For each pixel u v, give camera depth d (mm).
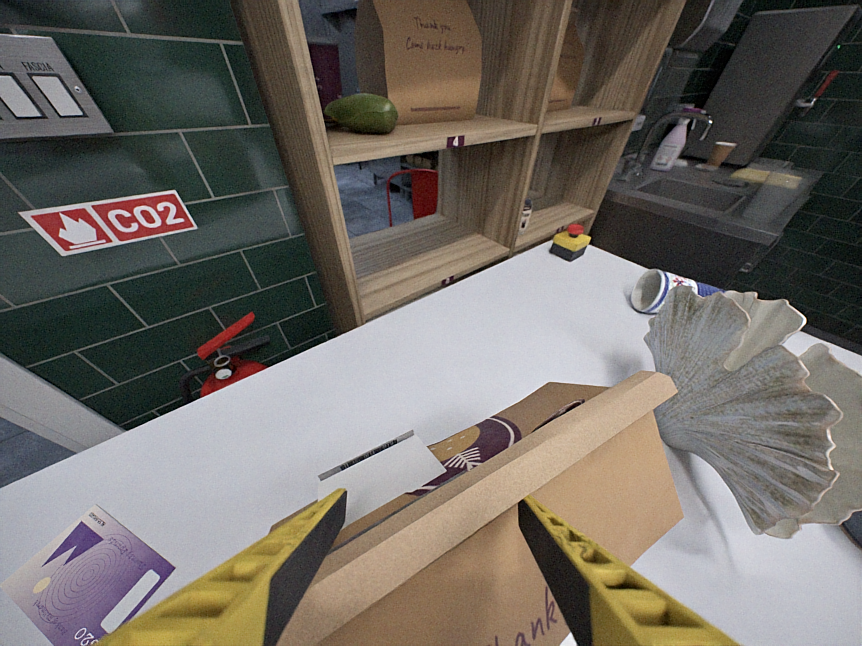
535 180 1395
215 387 575
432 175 1604
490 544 141
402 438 241
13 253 395
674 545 310
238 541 302
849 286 1659
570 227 735
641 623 68
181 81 406
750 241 987
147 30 367
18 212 379
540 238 1058
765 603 279
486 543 140
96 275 458
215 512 320
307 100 398
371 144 496
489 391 449
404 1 568
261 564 79
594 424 151
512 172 833
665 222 1146
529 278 694
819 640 263
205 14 389
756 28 1360
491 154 862
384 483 183
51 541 298
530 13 635
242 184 513
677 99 1476
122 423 603
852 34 1354
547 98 692
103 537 301
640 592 72
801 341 555
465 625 133
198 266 537
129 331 524
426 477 176
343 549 114
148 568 284
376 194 3722
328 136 536
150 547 297
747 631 265
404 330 546
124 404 586
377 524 125
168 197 461
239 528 310
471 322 569
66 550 292
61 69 323
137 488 336
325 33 4469
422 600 127
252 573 79
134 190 434
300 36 360
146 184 438
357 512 163
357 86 4463
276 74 427
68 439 555
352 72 4411
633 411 161
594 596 73
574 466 166
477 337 538
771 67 1372
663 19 868
